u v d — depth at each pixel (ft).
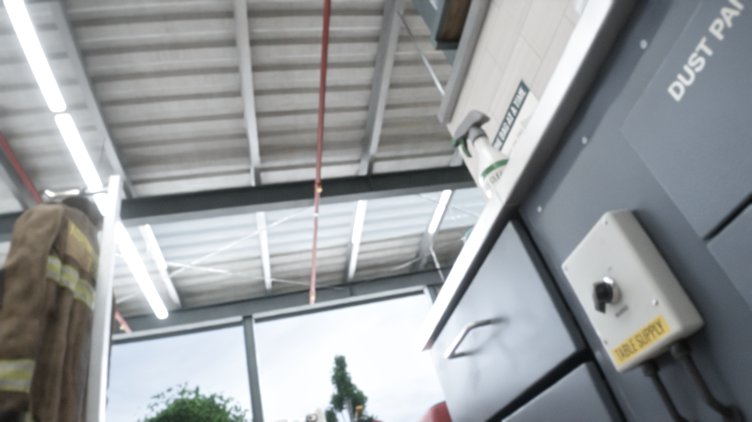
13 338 3.340
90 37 10.389
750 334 1.133
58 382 3.574
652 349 1.354
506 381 2.403
